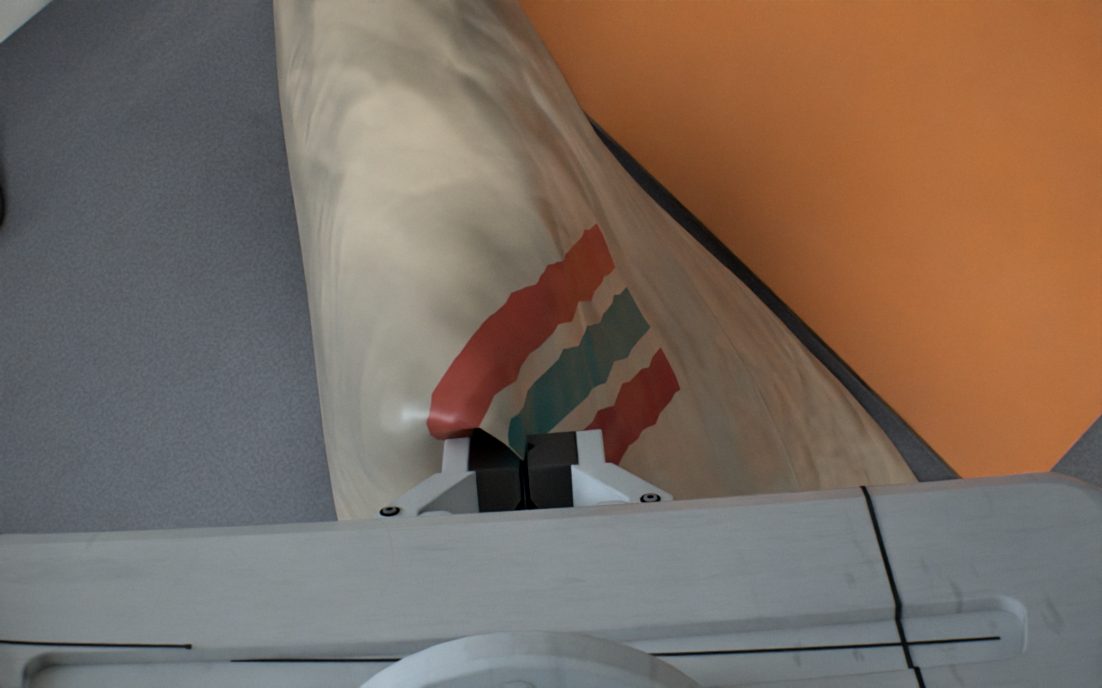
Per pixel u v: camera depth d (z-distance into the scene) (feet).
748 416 1.345
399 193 1.056
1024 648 0.632
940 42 1.858
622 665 0.584
